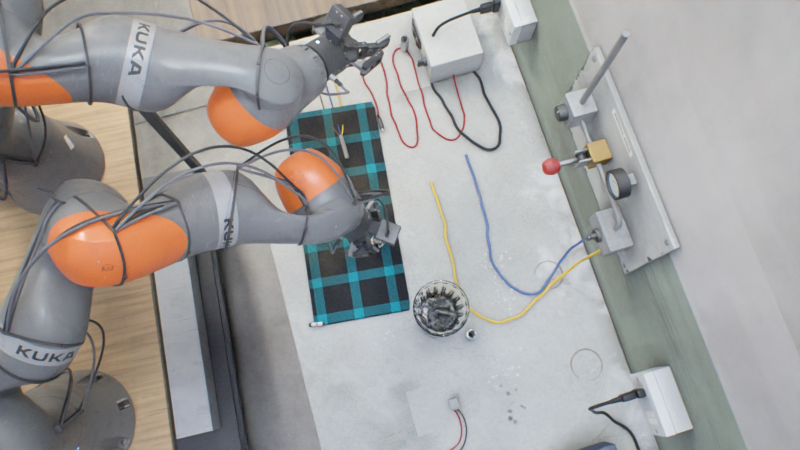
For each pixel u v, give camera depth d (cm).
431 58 158.5
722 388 110.9
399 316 152.8
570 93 126.7
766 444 102.0
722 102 88.9
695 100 95.1
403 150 162.7
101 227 99.8
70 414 128.9
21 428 111.6
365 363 150.1
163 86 101.7
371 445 145.8
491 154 162.7
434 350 151.0
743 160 87.9
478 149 163.0
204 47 102.8
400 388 148.9
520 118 165.1
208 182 113.0
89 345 154.8
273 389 235.5
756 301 94.0
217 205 111.8
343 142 162.1
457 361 150.4
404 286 154.2
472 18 171.8
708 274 105.0
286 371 237.1
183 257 111.0
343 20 114.6
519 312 153.3
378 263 155.5
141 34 100.4
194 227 109.2
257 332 240.4
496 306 153.6
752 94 82.4
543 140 163.7
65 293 108.5
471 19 160.9
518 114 165.4
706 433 121.5
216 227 112.1
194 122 260.0
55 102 99.7
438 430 146.7
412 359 150.4
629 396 130.1
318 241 123.7
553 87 149.3
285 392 235.3
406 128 164.2
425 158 162.3
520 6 147.9
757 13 77.5
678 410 127.0
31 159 142.4
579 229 158.5
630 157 118.0
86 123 168.3
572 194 156.5
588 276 155.5
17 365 105.6
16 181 147.4
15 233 161.1
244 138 110.4
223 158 256.5
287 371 237.1
